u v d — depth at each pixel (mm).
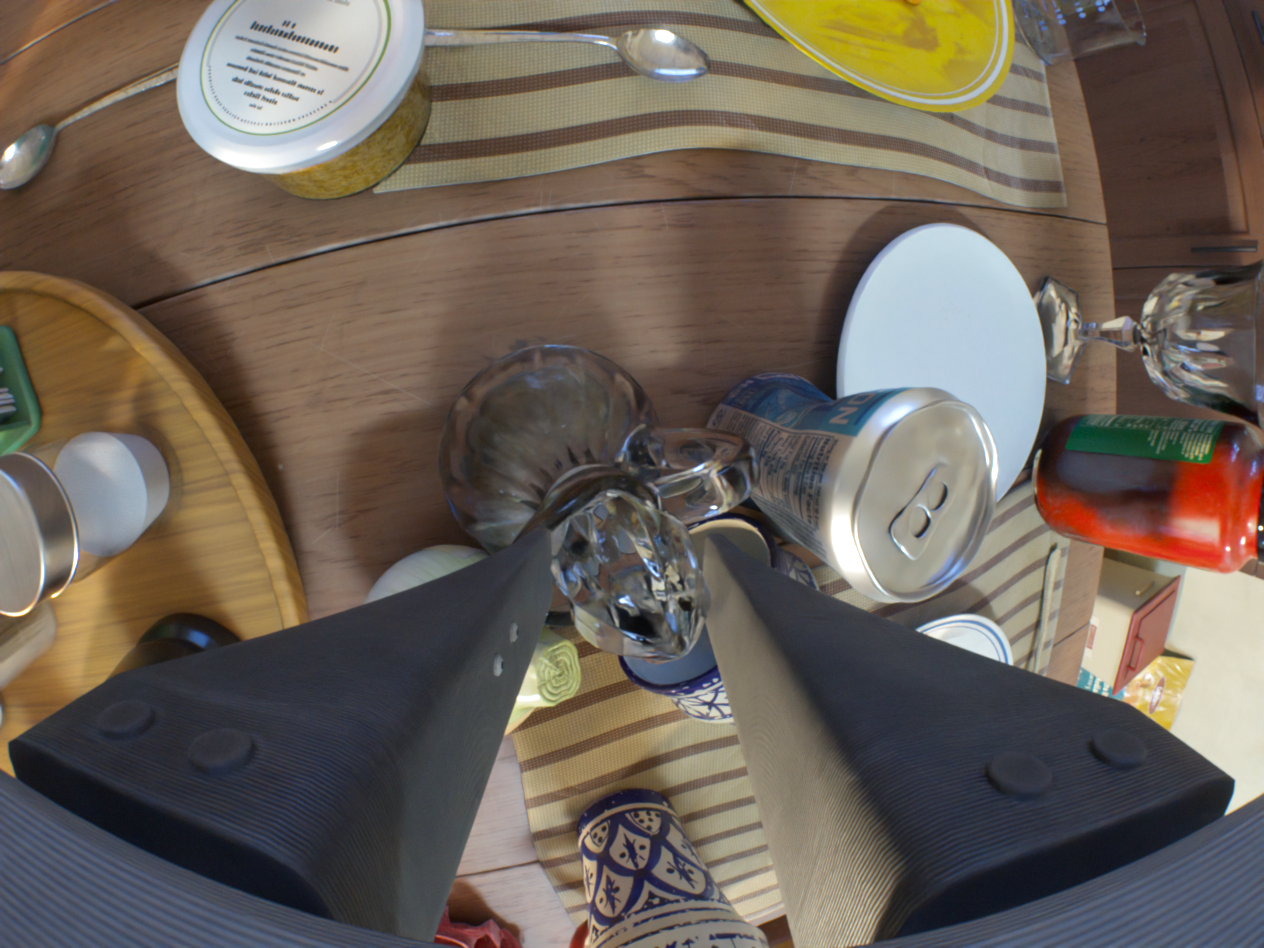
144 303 178
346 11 121
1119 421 257
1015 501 315
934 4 228
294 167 135
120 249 168
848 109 233
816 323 256
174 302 181
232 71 117
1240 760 937
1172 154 736
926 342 267
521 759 260
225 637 180
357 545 223
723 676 78
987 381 284
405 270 206
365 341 208
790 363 256
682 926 178
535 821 272
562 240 219
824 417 169
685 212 229
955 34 232
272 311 195
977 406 285
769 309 248
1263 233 586
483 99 195
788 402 200
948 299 265
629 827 250
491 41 184
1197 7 494
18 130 132
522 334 223
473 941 259
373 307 206
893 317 258
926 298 261
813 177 240
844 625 54
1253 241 616
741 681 65
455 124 194
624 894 208
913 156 248
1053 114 272
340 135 132
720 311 242
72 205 154
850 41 219
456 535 234
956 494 160
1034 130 266
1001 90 255
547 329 226
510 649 68
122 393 157
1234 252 671
